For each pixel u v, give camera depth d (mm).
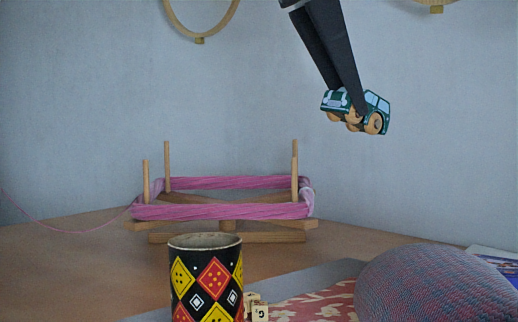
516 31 1182
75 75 1953
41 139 2087
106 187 1916
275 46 1505
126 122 1837
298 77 1475
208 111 1648
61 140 2025
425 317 731
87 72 1919
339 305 971
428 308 736
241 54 1567
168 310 970
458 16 1243
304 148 1483
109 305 1036
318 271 1109
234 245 828
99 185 1934
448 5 1253
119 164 1872
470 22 1231
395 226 1364
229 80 1597
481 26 1219
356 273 1097
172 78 1713
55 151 2048
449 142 1277
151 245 1311
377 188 1381
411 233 1344
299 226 1201
